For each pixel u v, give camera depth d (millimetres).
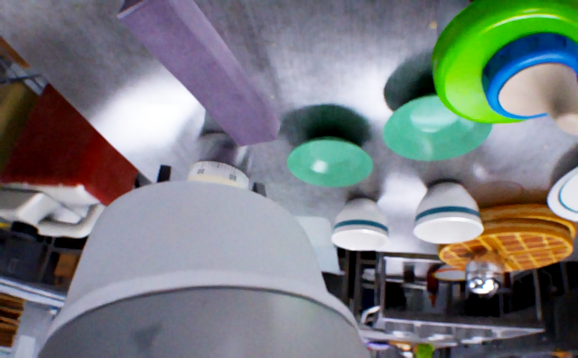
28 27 229
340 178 360
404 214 459
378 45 220
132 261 75
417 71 235
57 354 52
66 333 54
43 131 512
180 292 55
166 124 334
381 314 1499
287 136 328
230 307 54
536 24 112
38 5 210
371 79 248
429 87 247
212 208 92
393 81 247
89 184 480
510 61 121
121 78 278
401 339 2463
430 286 1800
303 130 316
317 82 259
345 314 71
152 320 51
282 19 211
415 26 202
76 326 54
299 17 208
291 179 407
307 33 219
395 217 471
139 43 240
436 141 290
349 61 236
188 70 234
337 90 264
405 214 458
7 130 548
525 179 339
